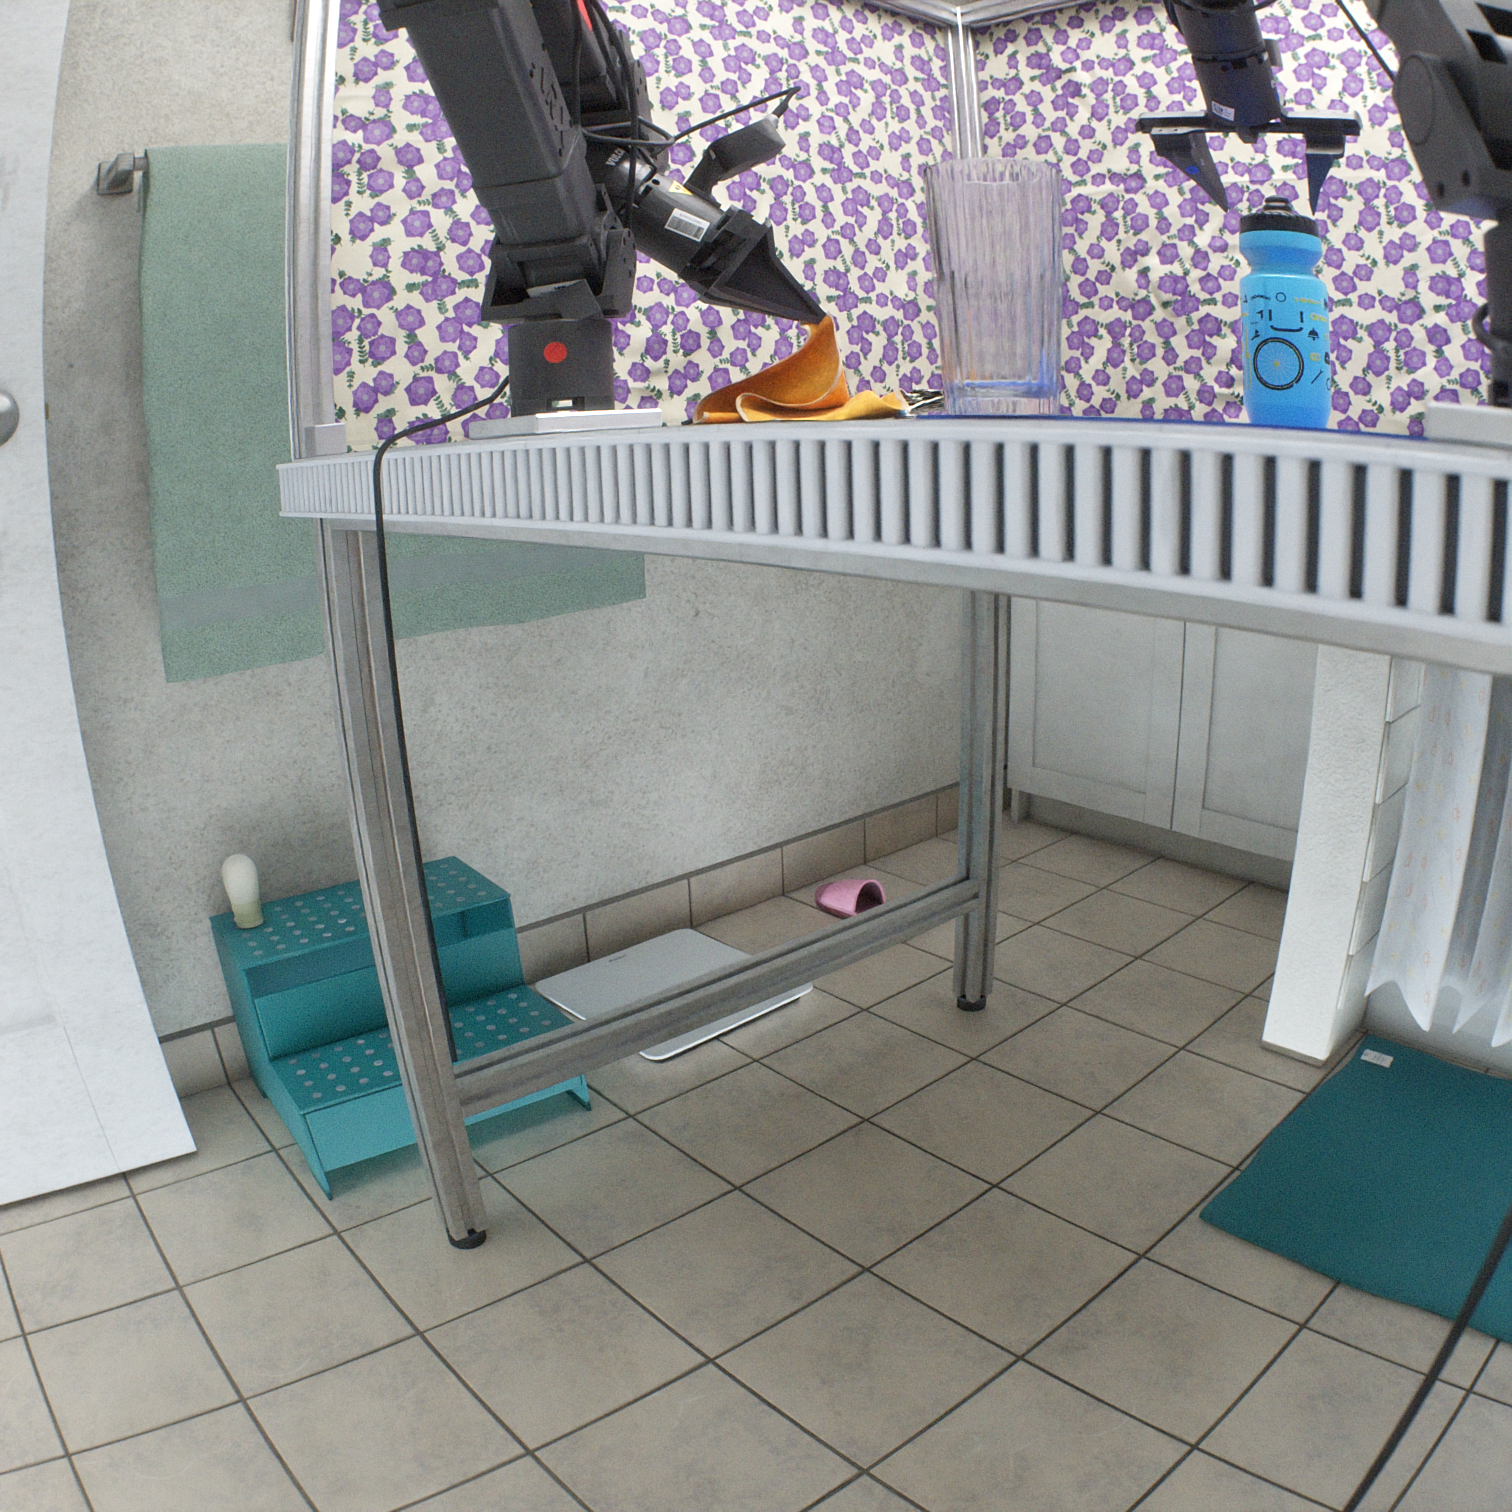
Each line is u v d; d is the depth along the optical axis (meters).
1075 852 2.175
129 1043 1.153
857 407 0.691
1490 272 0.247
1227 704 1.901
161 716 1.273
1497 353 0.245
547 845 1.699
